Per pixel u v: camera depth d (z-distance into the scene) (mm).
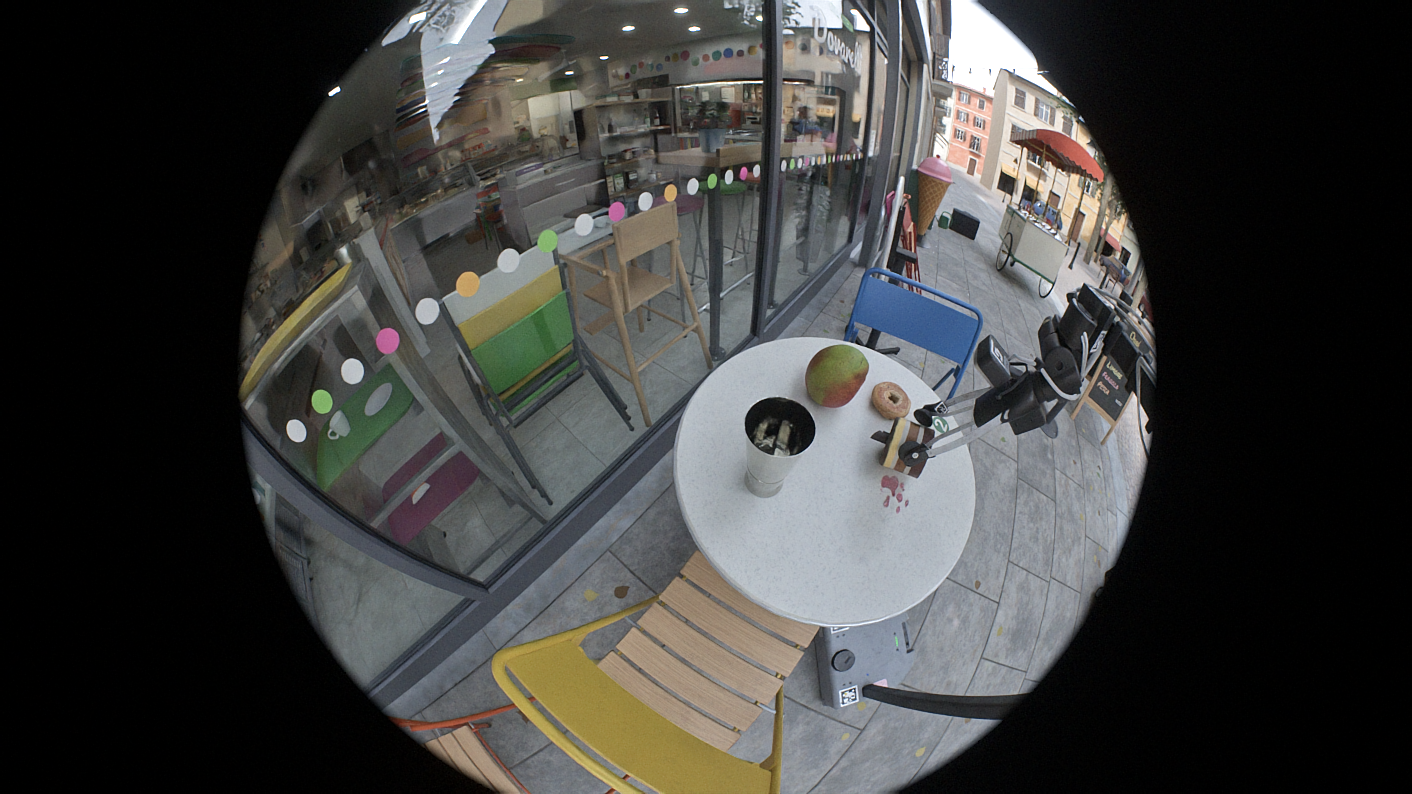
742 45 4089
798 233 2456
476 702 513
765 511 440
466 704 490
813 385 532
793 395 597
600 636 811
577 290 2389
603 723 214
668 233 1118
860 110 3833
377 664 429
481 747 217
